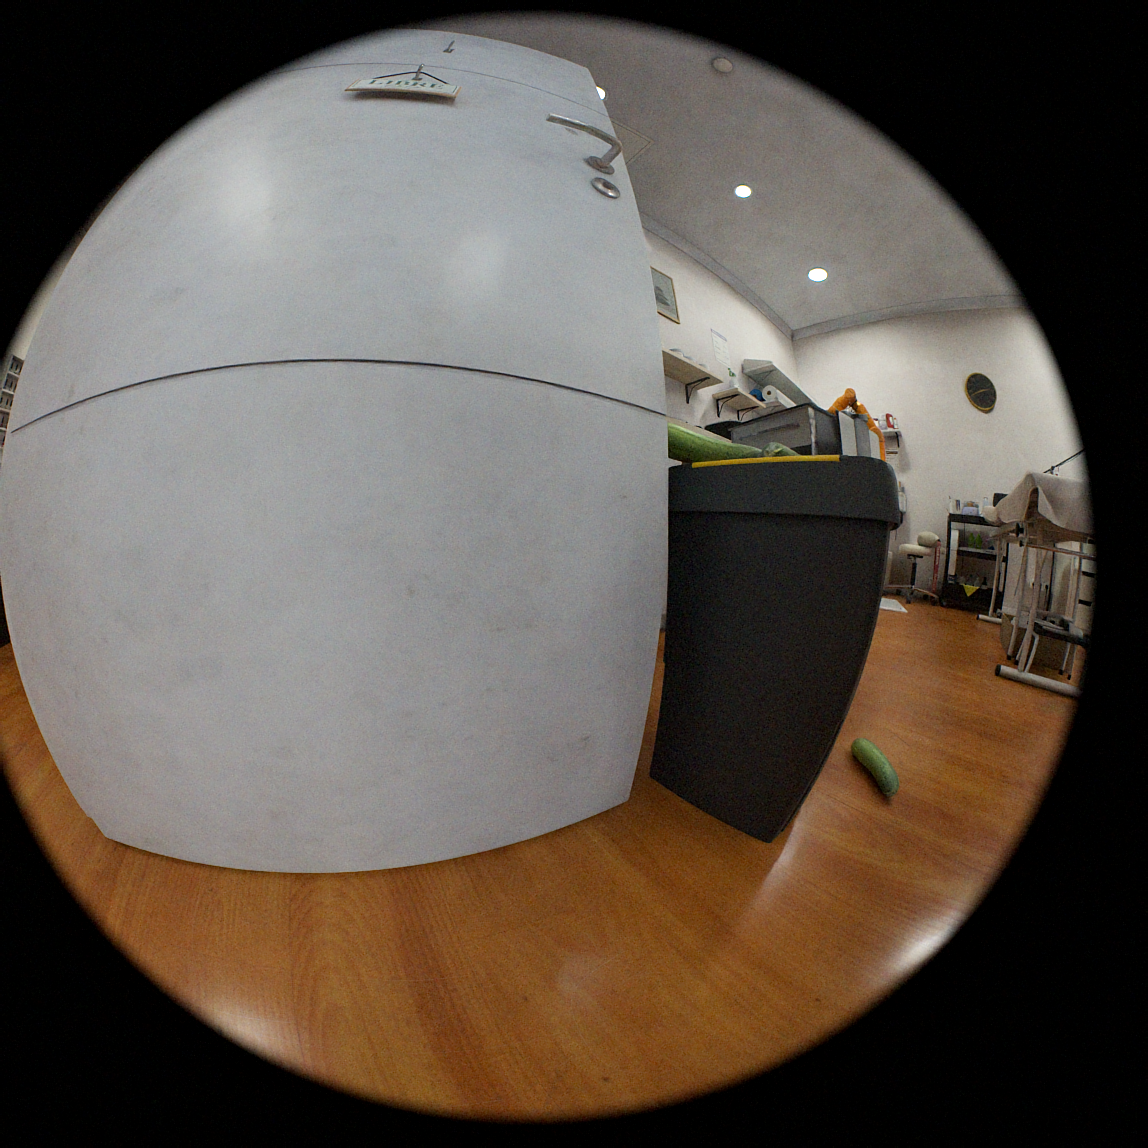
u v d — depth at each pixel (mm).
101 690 128
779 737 295
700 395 1857
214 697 193
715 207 1183
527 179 232
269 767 216
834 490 235
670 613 443
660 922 207
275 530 210
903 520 1790
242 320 163
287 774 224
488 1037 77
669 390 1736
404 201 190
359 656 248
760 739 316
